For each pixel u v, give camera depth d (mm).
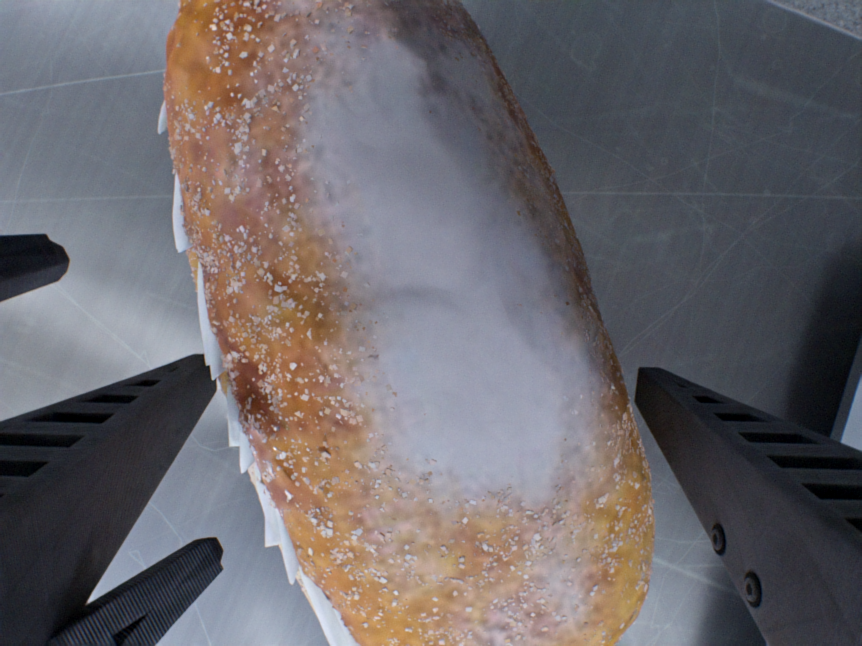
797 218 168
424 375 95
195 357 121
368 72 95
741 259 166
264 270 97
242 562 154
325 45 95
